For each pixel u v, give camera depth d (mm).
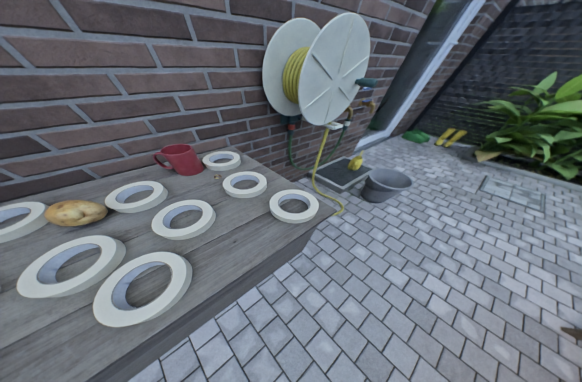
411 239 934
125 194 402
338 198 1182
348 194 1221
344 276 764
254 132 710
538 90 1346
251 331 601
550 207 1190
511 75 1491
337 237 932
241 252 306
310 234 548
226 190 413
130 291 251
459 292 732
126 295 247
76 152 415
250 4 410
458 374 537
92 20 299
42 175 408
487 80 1596
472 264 831
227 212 381
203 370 526
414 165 1593
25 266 273
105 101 381
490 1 1158
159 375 513
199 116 528
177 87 442
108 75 356
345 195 1211
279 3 442
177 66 412
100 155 448
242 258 297
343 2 540
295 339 588
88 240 291
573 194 1321
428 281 760
